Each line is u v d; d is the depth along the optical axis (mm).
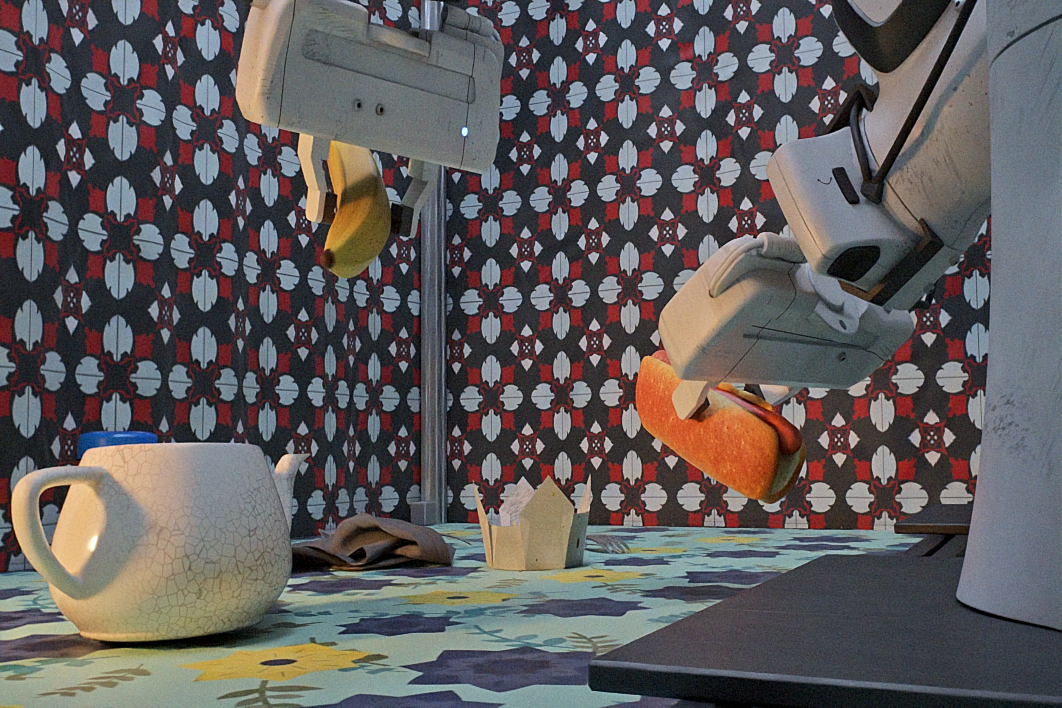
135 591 519
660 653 264
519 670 473
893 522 1283
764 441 673
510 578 836
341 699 420
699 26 1459
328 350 1395
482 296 1579
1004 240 333
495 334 1570
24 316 974
